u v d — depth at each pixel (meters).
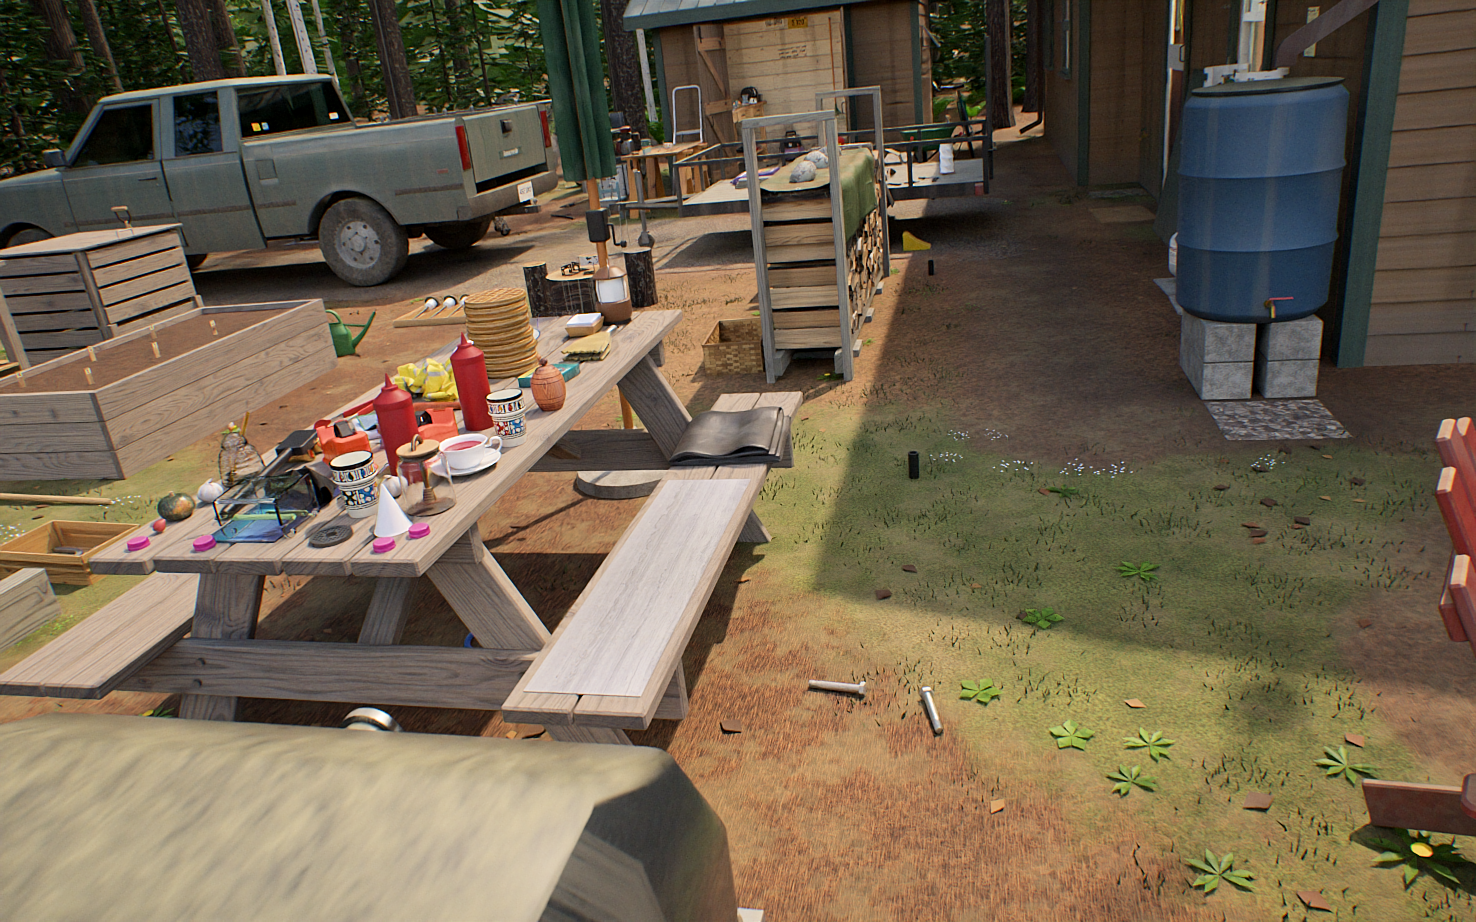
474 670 2.169
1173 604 2.763
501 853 0.587
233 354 5.445
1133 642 2.617
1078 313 5.622
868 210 5.558
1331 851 1.906
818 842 2.075
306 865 0.594
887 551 3.237
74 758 0.723
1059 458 3.777
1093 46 9.506
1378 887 1.819
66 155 9.172
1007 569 3.044
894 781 2.223
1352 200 4.144
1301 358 4.034
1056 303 5.873
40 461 4.814
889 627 2.815
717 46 12.135
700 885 0.720
